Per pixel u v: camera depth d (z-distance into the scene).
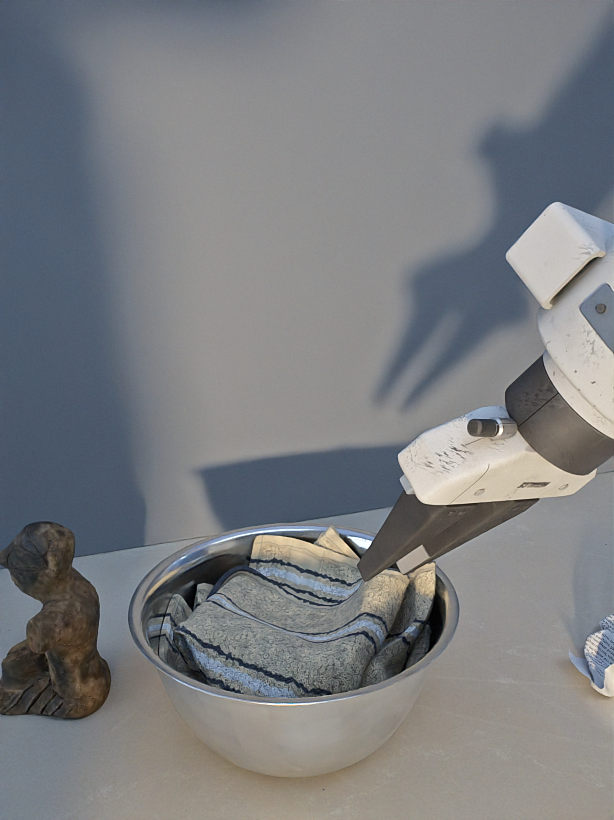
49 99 0.671
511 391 0.369
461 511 0.387
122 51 0.680
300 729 0.434
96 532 0.801
